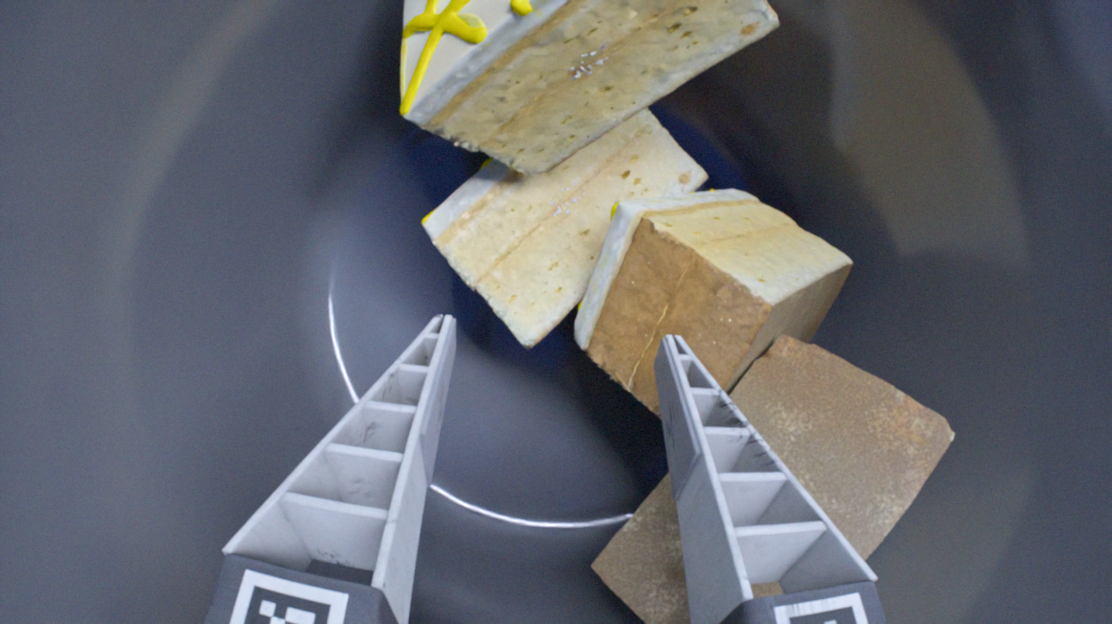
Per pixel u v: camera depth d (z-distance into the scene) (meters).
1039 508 0.099
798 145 0.207
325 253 0.221
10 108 0.054
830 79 0.167
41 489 0.067
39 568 0.057
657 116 0.240
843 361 0.134
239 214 0.159
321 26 0.142
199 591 0.103
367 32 0.161
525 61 0.116
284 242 0.193
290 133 0.168
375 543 0.081
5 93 0.050
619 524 0.241
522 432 0.240
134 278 0.112
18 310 0.068
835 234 0.211
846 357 0.209
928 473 0.107
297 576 0.062
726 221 0.167
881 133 0.163
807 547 0.087
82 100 0.075
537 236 0.176
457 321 0.235
